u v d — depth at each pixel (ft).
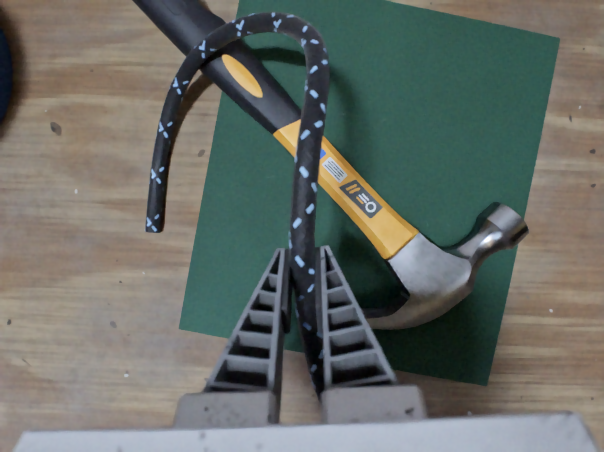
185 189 0.911
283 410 0.935
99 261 0.918
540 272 0.922
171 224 0.914
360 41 0.886
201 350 0.928
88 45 0.895
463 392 0.934
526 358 0.931
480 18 0.895
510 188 0.902
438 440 0.273
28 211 0.912
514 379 0.933
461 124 0.895
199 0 0.892
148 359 0.928
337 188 0.831
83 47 0.895
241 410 0.346
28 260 0.917
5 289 0.920
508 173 0.900
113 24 0.893
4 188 0.909
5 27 0.893
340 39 0.886
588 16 0.895
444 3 0.893
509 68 0.889
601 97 0.904
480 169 0.900
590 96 0.904
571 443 0.263
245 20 0.707
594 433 0.940
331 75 0.889
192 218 0.914
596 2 0.894
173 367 0.929
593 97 0.904
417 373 0.920
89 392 0.932
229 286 0.910
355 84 0.890
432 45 0.887
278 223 0.904
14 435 0.936
